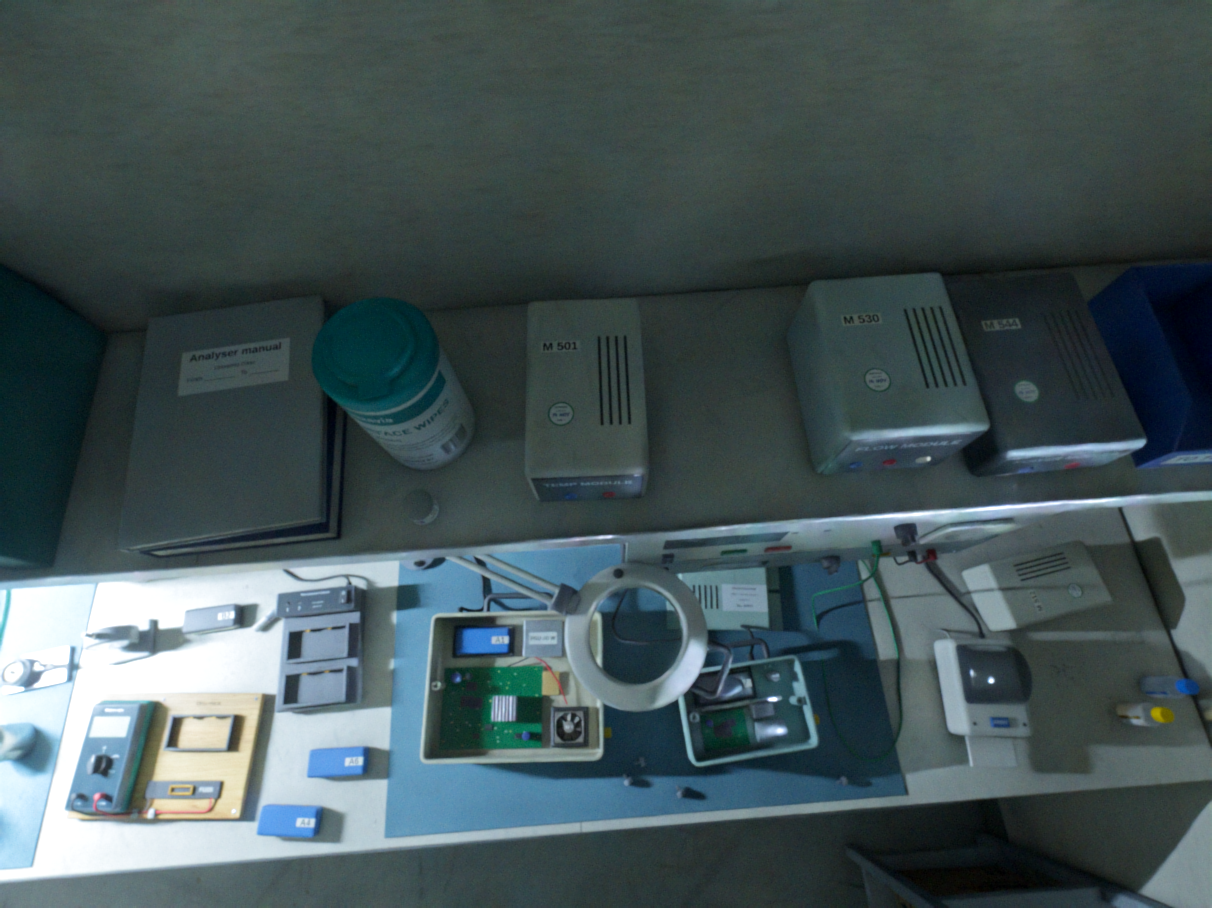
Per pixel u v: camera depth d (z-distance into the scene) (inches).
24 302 25.41
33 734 44.47
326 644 45.79
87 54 17.55
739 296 30.18
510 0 17.03
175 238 24.49
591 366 24.84
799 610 47.37
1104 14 18.67
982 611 46.62
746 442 27.34
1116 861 53.47
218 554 25.75
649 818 42.44
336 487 26.40
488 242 26.04
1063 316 26.36
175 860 41.84
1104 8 18.49
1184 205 27.12
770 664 44.83
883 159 23.38
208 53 17.77
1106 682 45.31
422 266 27.17
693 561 35.01
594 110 20.47
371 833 42.30
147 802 42.35
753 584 47.40
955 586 47.98
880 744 43.89
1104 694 45.01
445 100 19.72
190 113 19.49
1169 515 46.06
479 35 17.86
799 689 43.53
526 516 26.20
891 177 24.27
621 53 18.69
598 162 22.51
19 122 19.35
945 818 72.68
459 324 29.77
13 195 21.95
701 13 17.74
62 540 26.05
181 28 17.08
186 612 46.92
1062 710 44.65
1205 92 21.60
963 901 52.81
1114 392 25.01
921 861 66.50
